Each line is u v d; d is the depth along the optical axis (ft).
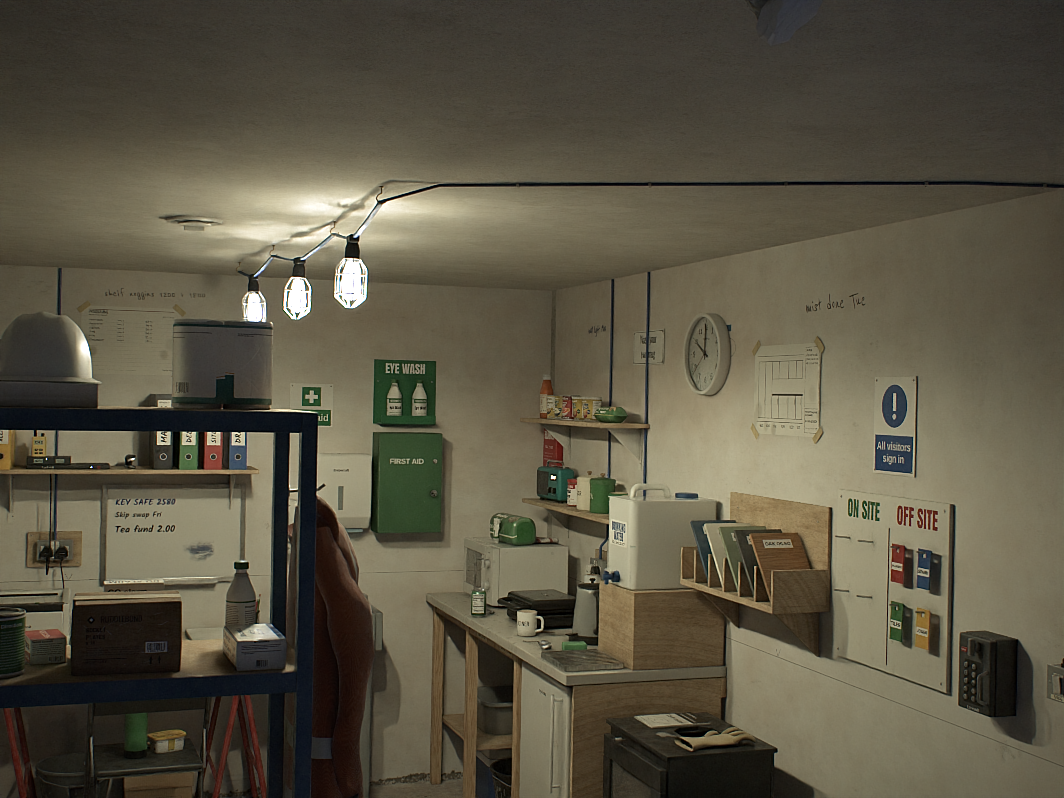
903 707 12.110
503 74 6.963
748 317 15.032
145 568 19.158
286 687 9.268
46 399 8.944
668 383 17.018
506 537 19.615
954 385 11.497
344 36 6.281
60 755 18.473
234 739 19.636
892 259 12.405
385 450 19.846
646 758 13.455
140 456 19.165
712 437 15.821
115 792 19.086
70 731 18.878
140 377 19.156
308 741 9.315
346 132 8.604
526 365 21.099
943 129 8.134
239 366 9.672
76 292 18.859
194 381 9.568
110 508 18.993
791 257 14.154
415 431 20.508
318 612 10.090
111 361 19.010
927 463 11.839
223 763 17.672
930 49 6.303
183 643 10.224
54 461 18.064
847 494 12.966
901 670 12.073
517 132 8.492
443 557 20.672
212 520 19.465
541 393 20.172
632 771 13.680
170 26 6.168
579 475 19.935
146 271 19.172
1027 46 6.216
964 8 5.639
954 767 11.400
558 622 17.532
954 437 11.484
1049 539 10.347
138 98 7.717
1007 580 10.801
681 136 8.515
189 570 19.362
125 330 19.064
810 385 13.711
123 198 11.813
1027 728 10.543
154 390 19.222
